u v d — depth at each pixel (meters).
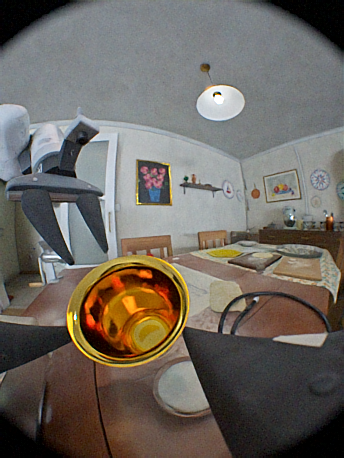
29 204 0.084
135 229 1.518
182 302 0.077
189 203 1.859
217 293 0.369
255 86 0.648
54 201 0.136
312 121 0.737
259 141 1.635
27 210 0.084
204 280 0.490
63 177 0.138
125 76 0.638
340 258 0.364
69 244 1.084
